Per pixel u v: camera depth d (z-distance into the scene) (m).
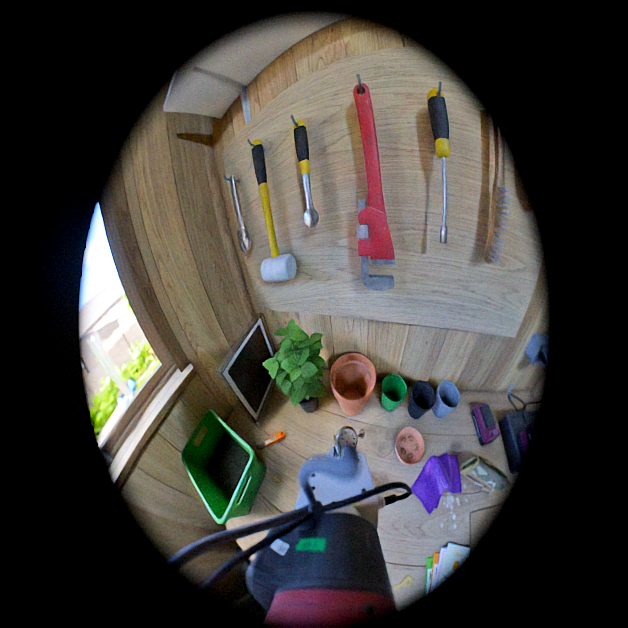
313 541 0.050
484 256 0.138
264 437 0.422
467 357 0.282
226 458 0.354
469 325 0.227
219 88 0.132
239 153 0.271
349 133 0.182
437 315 0.269
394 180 0.195
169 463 0.228
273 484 0.307
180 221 0.278
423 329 0.331
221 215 0.419
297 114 0.187
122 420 0.130
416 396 0.384
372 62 0.082
